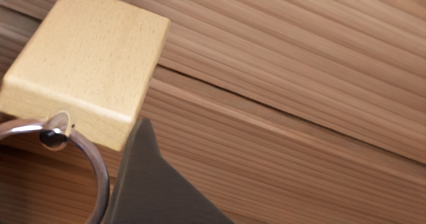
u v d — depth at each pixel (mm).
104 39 172
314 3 279
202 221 95
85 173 390
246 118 341
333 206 408
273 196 399
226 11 282
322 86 320
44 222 424
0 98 151
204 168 375
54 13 174
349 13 283
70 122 147
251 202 404
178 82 327
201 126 345
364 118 340
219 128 346
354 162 371
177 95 326
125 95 156
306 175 381
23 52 157
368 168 375
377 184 388
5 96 150
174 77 327
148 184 110
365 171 378
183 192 107
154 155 125
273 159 368
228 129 347
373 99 328
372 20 286
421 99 328
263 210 412
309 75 314
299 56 304
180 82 328
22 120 146
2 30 293
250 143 357
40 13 283
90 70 160
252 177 383
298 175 381
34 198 401
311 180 385
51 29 168
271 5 280
